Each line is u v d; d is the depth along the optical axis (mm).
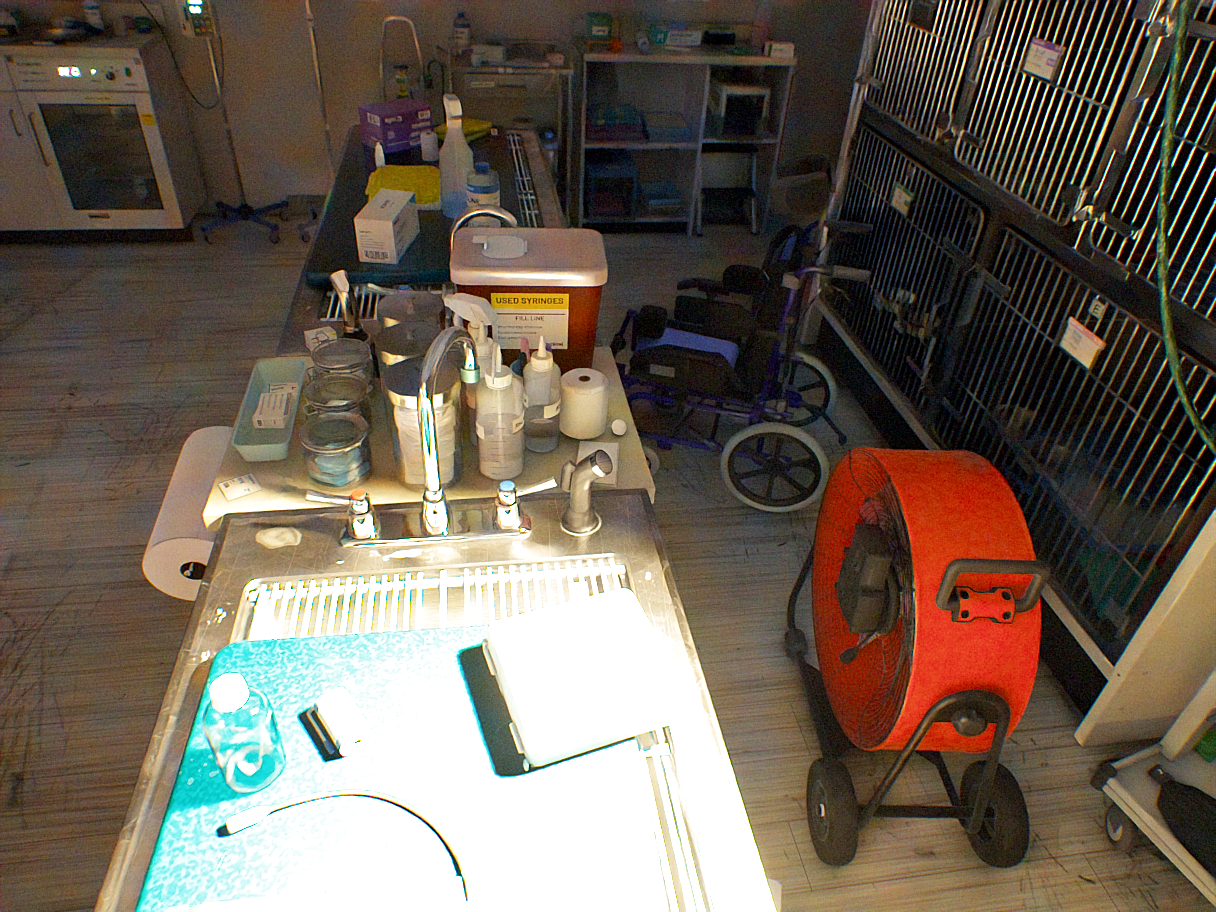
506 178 2353
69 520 2502
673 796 899
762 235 4619
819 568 2081
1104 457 2471
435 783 850
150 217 3991
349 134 2624
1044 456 2242
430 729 901
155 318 3528
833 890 1720
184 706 943
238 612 1059
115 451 2783
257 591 1108
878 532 1738
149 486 2647
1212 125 1575
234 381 3163
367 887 760
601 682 895
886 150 2810
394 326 1318
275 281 3866
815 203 2230
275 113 4237
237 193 4442
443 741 890
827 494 2059
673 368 2514
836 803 1663
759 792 1891
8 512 2518
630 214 4408
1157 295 1750
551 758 864
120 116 3722
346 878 769
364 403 1346
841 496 1955
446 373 1210
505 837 808
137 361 3245
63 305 3580
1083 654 2093
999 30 2196
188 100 4142
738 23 4316
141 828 828
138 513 2542
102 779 1839
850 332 3178
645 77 4386
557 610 975
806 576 2235
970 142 2332
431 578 1143
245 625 1061
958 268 2362
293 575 1115
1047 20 2267
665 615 1090
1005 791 1691
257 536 1172
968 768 1821
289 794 833
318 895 752
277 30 4020
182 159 4058
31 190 3848
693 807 874
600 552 1180
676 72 4395
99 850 1714
